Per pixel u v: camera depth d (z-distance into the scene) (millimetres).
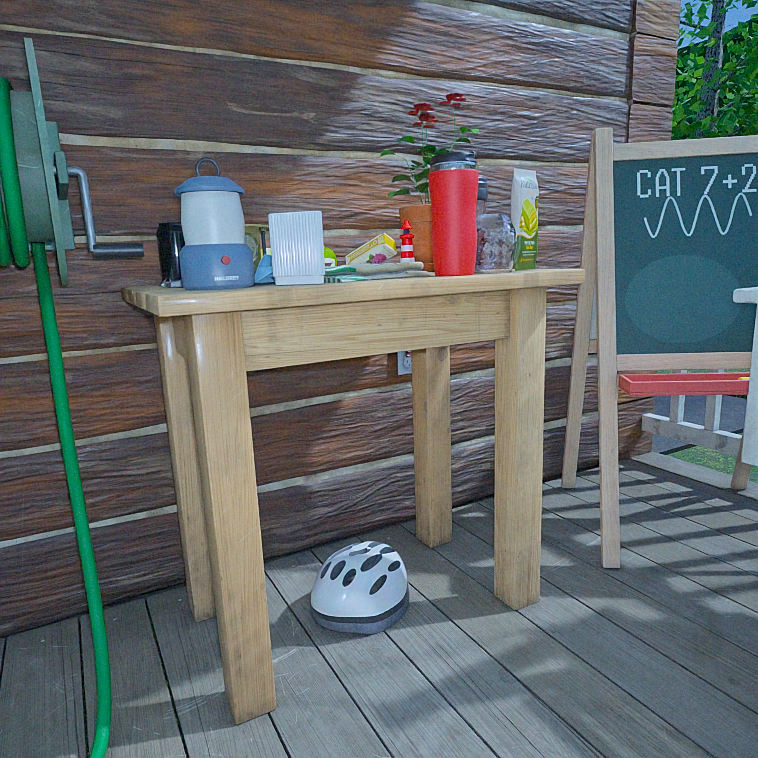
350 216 1456
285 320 914
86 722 1033
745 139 1363
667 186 1389
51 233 915
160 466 1333
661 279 1389
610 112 1807
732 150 1366
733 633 1148
